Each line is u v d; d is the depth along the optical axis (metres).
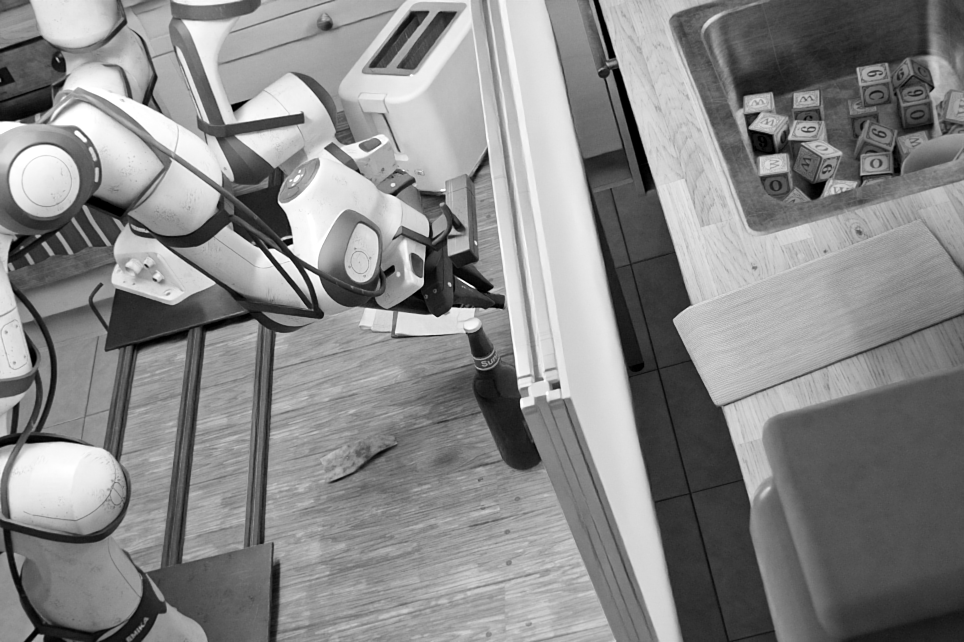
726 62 2.084
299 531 1.738
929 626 0.289
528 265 1.048
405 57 2.083
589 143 3.101
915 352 1.485
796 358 1.521
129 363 2.044
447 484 1.723
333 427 1.852
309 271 1.557
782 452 0.313
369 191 1.616
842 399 0.318
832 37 2.076
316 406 1.890
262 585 1.658
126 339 2.073
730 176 1.770
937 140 1.870
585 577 1.565
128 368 2.036
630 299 2.989
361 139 2.110
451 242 1.635
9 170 1.260
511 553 1.619
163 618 1.547
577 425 0.961
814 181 1.940
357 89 2.059
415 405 1.837
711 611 2.387
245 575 1.677
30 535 1.330
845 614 0.280
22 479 1.331
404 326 1.931
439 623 1.578
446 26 2.184
